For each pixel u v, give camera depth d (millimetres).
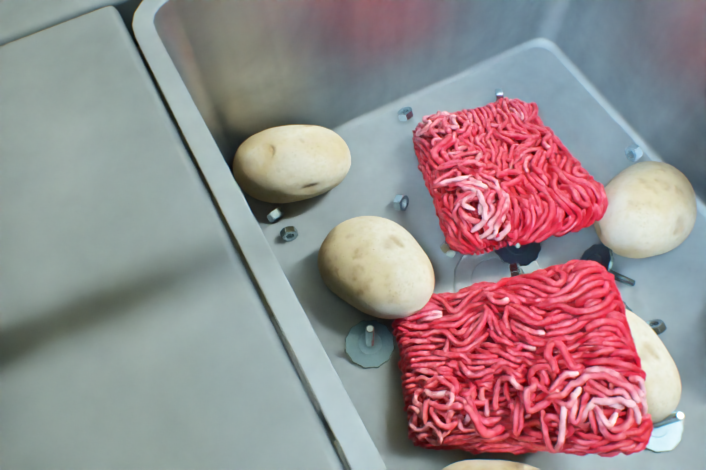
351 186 495
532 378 349
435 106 529
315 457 223
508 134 459
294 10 387
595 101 526
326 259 415
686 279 449
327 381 236
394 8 432
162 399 234
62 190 279
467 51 522
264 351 241
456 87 538
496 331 379
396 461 398
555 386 340
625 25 464
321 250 424
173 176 280
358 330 436
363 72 475
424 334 400
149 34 323
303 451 224
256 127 466
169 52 355
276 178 434
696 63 420
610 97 517
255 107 446
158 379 238
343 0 401
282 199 454
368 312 408
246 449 225
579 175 418
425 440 383
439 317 401
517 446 354
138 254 263
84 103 301
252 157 436
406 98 532
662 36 437
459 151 456
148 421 230
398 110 528
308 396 236
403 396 402
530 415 349
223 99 423
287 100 458
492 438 358
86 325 249
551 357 349
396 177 497
